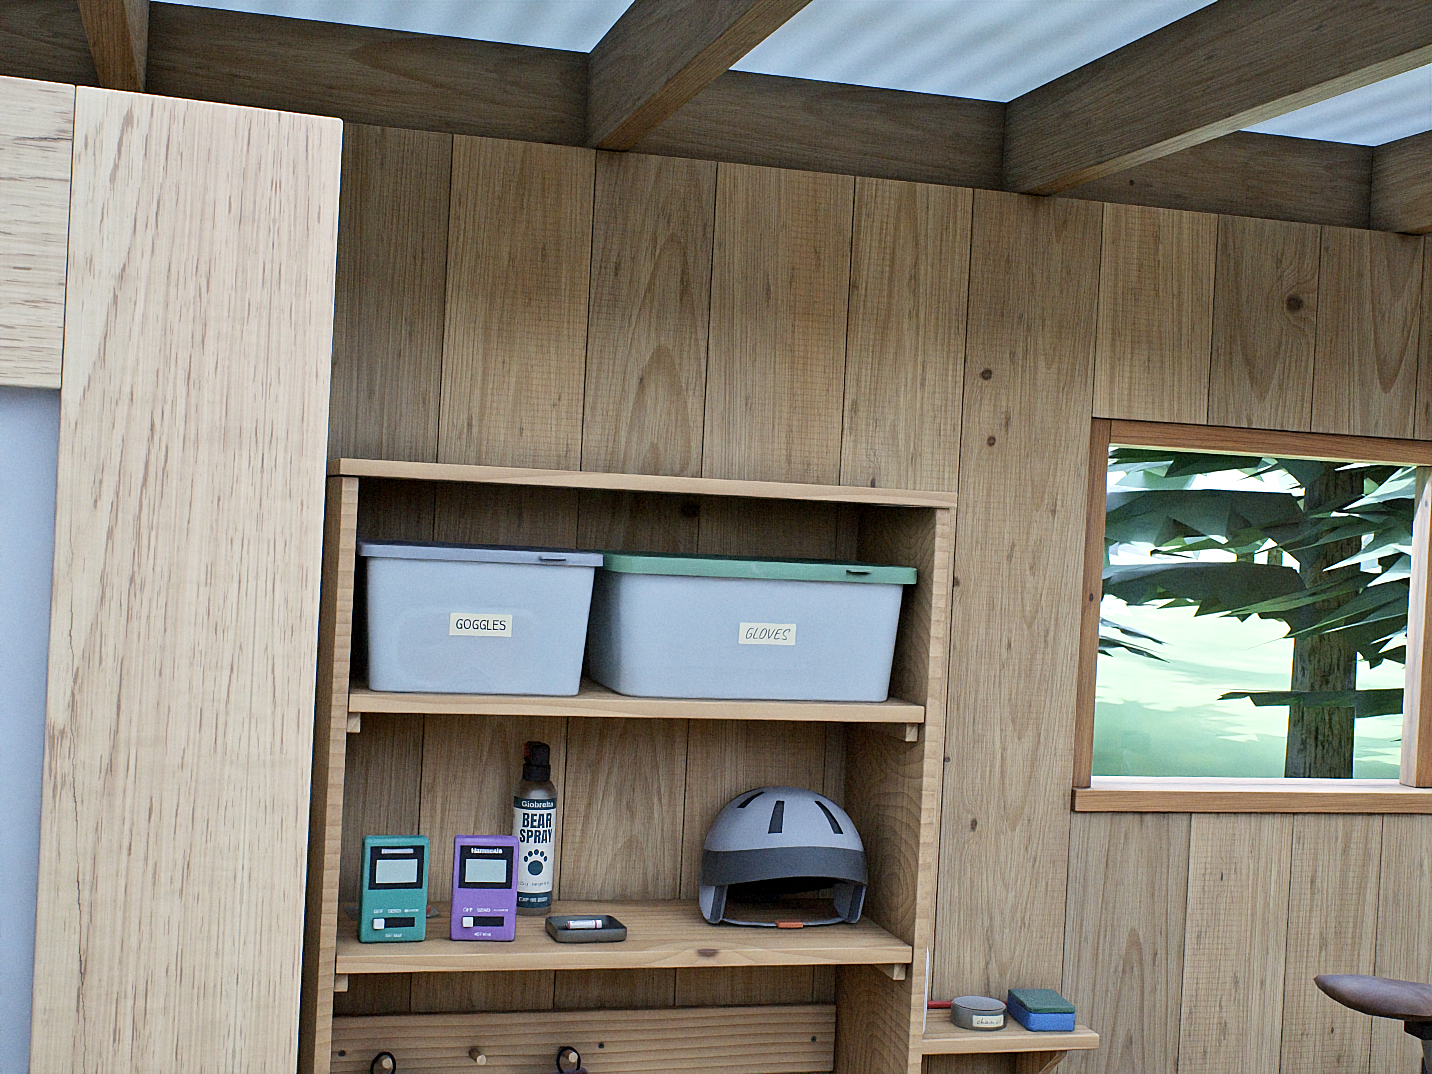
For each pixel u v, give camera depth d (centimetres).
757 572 210.9
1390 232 263.2
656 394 234.5
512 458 229.7
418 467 198.6
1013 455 248.1
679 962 209.1
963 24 215.8
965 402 246.1
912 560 222.9
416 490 226.6
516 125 235.9
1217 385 256.2
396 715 226.6
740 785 238.8
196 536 73.0
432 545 219.6
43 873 71.2
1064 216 249.3
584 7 216.9
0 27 219.0
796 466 239.8
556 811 232.3
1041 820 250.5
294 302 74.1
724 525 237.4
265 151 73.6
